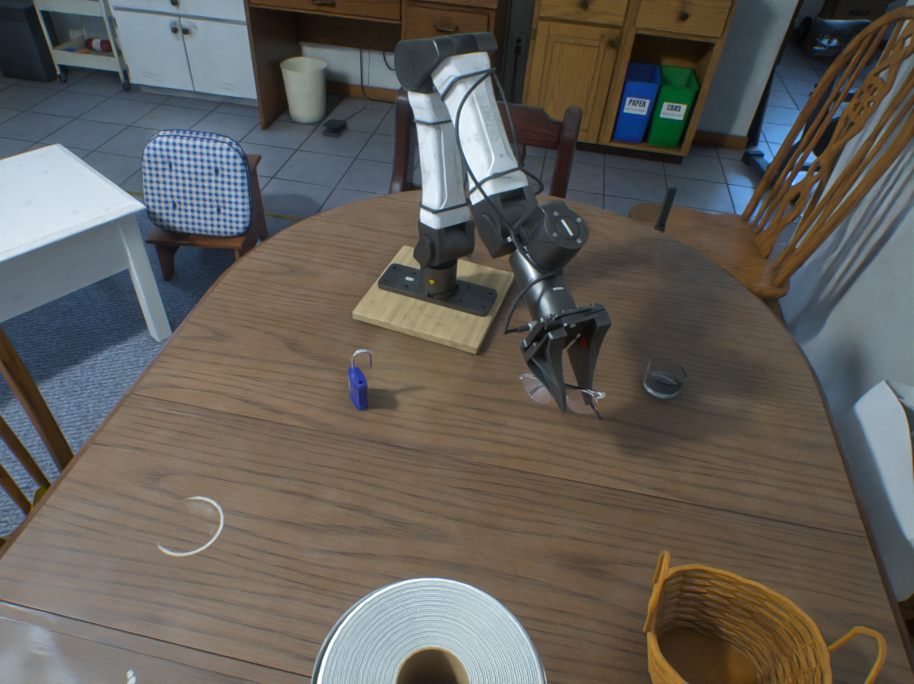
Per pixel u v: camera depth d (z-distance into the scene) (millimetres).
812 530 788
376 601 405
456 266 1035
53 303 2172
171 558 712
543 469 835
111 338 2058
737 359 1022
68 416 1806
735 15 3054
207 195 2127
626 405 931
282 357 965
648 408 929
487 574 720
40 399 1016
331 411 890
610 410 922
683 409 932
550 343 726
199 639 648
